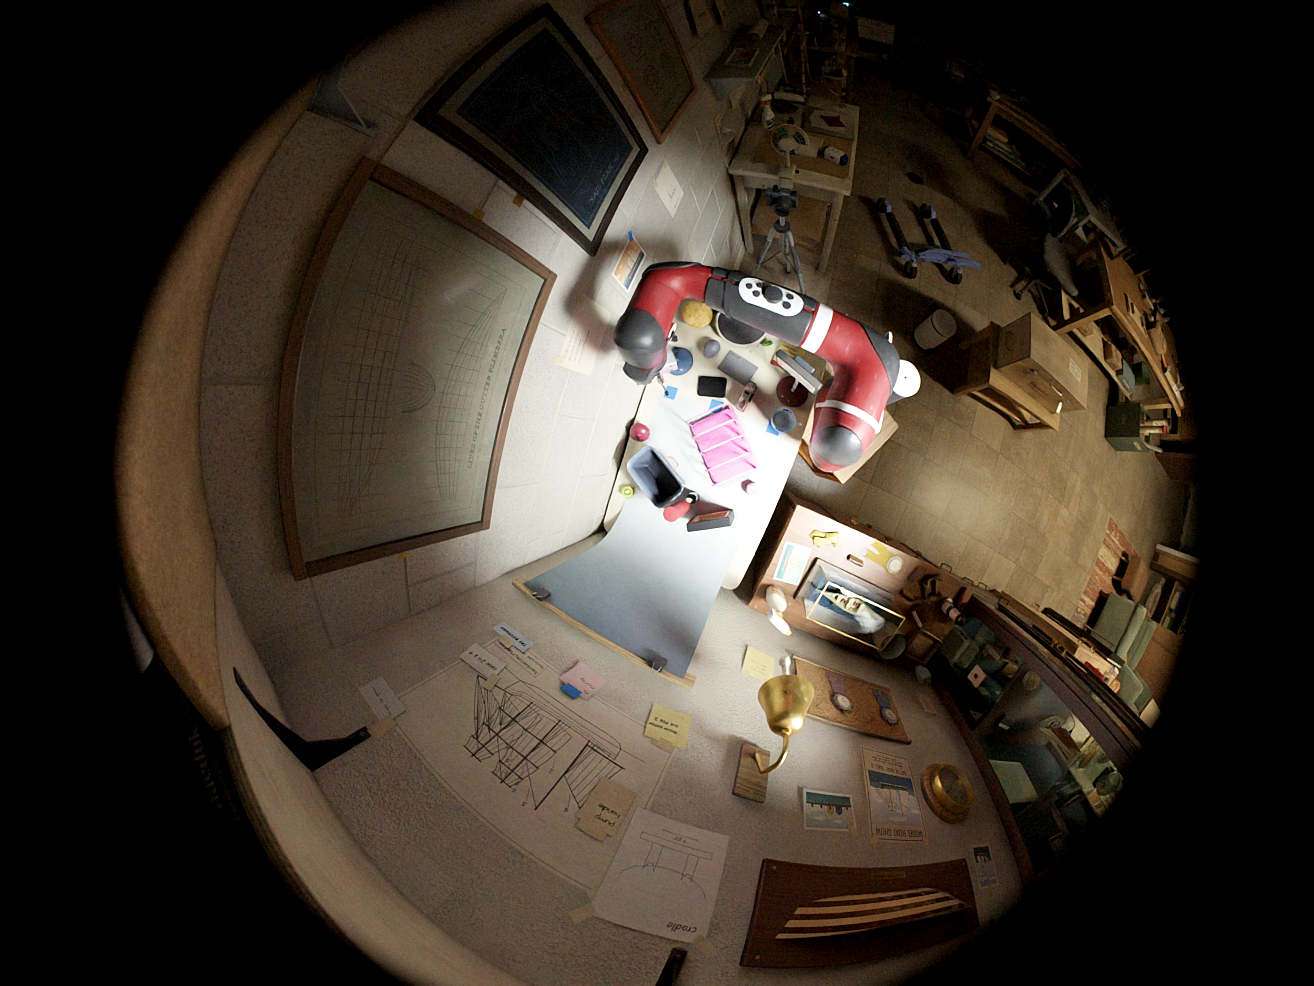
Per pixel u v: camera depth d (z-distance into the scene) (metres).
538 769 0.328
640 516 1.210
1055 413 0.635
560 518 0.976
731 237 1.264
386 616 0.429
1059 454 0.834
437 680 0.395
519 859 0.175
